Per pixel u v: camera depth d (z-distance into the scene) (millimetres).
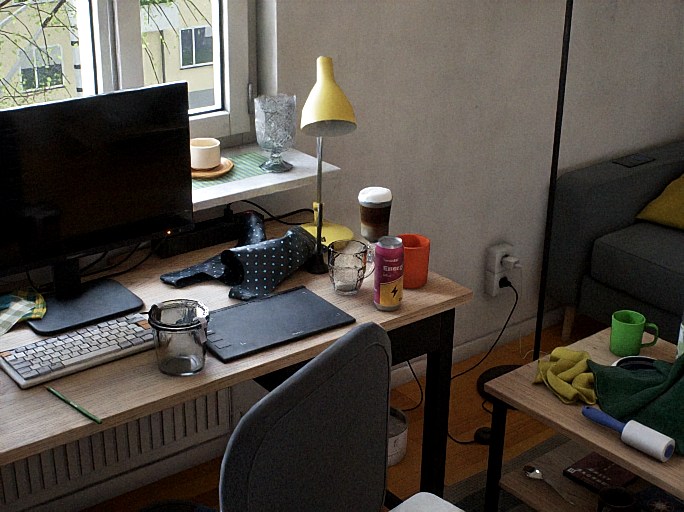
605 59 3436
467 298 2224
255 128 2773
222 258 2247
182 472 2856
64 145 1978
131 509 2700
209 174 2482
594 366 2466
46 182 1980
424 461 2408
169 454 2831
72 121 1973
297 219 2602
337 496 1506
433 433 2356
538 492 2535
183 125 2126
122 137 2049
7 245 1972
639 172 3433
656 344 2672
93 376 1872
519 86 3220
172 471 2841
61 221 2026
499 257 3357
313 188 2844
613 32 3417
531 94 3266
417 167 3061
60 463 2501
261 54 2685
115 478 2731
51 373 1851
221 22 2613
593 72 3419
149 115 2070
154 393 1821
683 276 3079
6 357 1889
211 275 2243
